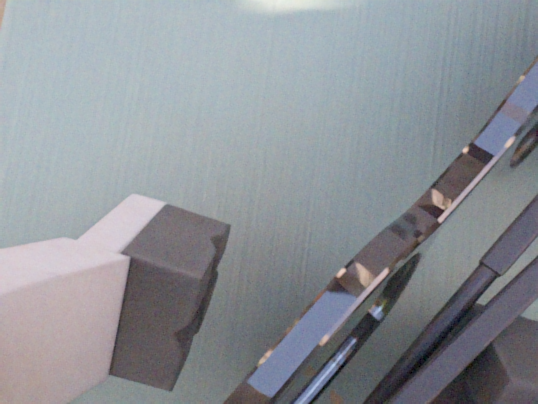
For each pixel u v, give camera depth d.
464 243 0.079
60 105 0.086
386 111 0.083
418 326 0.078
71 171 0.085
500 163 0.056
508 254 0.057
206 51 0.086
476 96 0.082
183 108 0.085
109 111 0.086
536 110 0.051
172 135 0.085
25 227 0.084
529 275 0.056
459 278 0.078
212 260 0.054
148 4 0.088
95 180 0.084
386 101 0.083
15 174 0.085
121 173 0.084
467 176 0.053
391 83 0.084
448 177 0.054
